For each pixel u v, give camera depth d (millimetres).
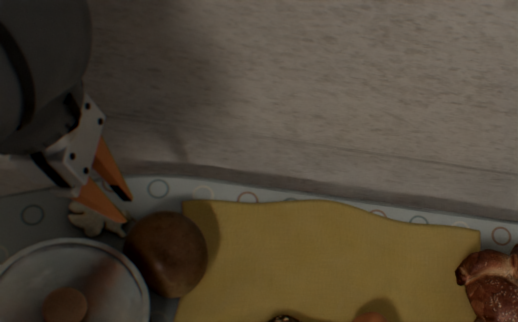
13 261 1062
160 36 1090
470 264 1220
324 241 1246
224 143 1264
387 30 1066
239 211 1241
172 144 1270
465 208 1376
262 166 1306
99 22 1074
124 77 1155
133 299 1076
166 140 1263
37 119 837
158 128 1241
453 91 1152
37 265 1071
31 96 718
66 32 754
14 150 860
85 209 1189
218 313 1177
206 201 1238
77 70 782
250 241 1226
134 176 1237
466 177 1308
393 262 1253
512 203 1360
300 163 1296
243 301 1190
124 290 1078
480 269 1214
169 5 1046
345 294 1221
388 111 1191
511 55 1093
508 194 1340
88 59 808
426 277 1252
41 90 733
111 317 1062
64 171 918
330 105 1185
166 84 1163
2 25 698
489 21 1047
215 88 1166
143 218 1149
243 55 1112
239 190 1255
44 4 737
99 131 959
